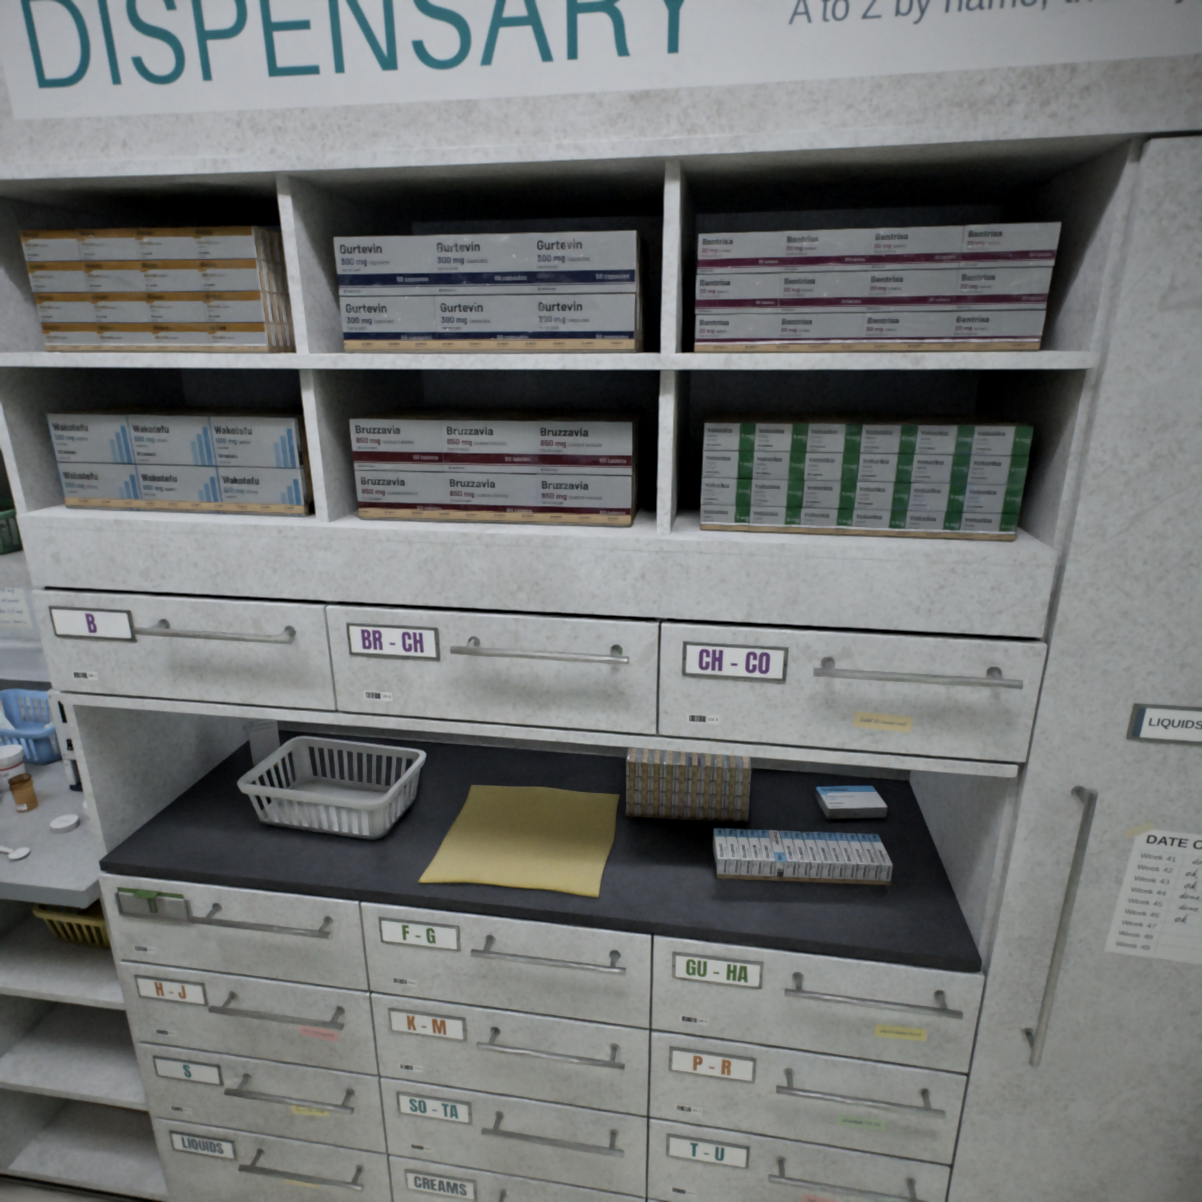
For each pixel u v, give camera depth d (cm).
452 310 103.0
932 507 100.6
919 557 98.0
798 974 120.2
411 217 130.7
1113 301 87.3
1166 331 86.3
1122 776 102.4
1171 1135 118.1
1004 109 83.3
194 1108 153.2
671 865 135.1
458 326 103.5
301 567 112.9
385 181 102.3
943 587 98.7
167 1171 160.4
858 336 96.0
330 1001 138.5
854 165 94.3
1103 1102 118.3
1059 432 96.8
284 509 115.9
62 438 118.4
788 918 122.6
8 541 181.2
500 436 107.2
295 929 129.9
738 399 135.8
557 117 90.5
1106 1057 115.8
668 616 105.9
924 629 100.7
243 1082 146.4
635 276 98.8
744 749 110.2
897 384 130.9
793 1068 126.1
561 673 111.0
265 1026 143.1
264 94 94.9
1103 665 98.4
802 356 93.1
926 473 99.5
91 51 96.7
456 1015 134.6
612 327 100.5
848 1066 124.2
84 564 118.8
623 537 103.6
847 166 94.8
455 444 108.5
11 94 99.9
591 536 104.3
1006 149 87.4
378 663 115.4
